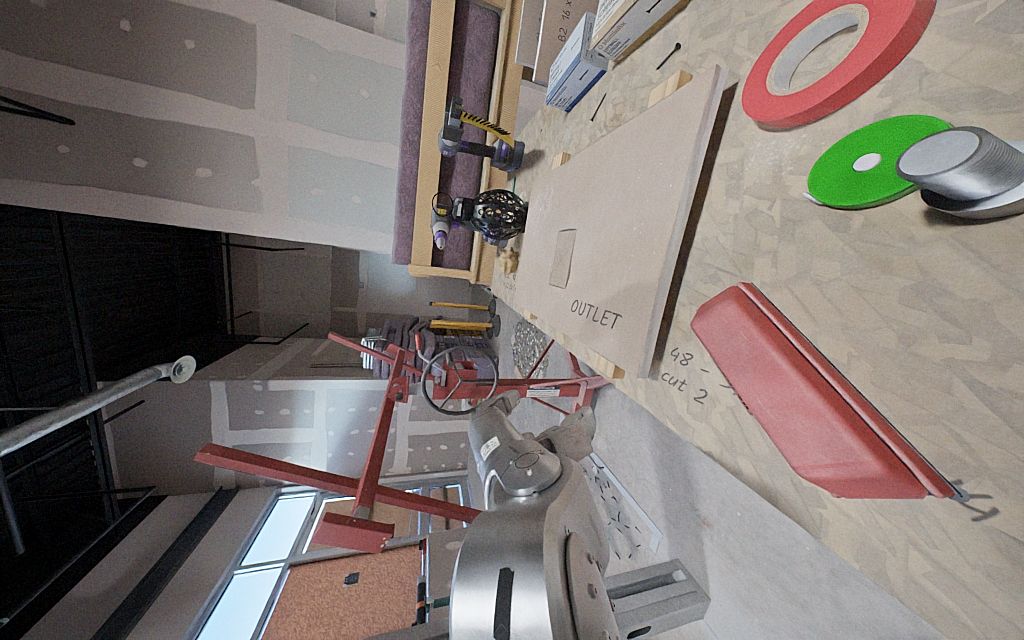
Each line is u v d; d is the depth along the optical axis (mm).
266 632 2574
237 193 2169
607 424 1428
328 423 3856
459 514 851
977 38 127
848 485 135
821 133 176
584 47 398
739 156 222
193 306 4381
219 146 2074
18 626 2296
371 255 5299
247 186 2175
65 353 2845
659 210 256
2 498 2066
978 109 125
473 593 87
